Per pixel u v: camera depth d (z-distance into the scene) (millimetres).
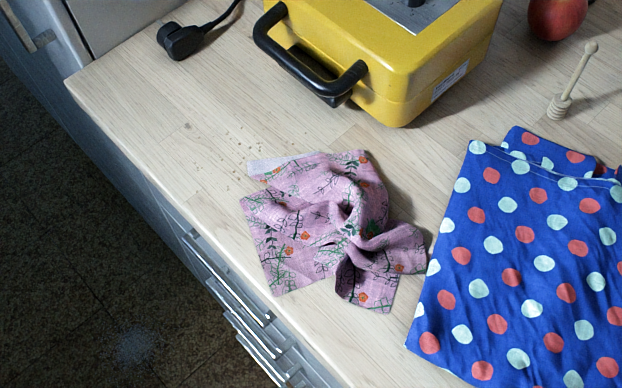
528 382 490
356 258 551
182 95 697
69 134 1641
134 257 1586
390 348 532
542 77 680
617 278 543
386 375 520
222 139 661
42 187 1718
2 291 1557
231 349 1444
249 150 651
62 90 1065
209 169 641
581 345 512
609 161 618
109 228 1635
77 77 721
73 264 1585
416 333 513
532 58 696
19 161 1770
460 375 503
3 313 1525
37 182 1728
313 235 587
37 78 1299
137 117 684
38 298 1541
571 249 550
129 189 1296
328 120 666
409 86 581
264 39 624
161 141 664
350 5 610
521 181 602
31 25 837
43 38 715
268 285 569
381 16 599
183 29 709
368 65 589
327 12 607
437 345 509
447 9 597
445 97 674
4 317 1519
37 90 1518
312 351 557
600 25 716
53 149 1786
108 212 1662
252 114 677
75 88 712
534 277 545
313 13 610
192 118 679
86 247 1609
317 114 671
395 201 608
